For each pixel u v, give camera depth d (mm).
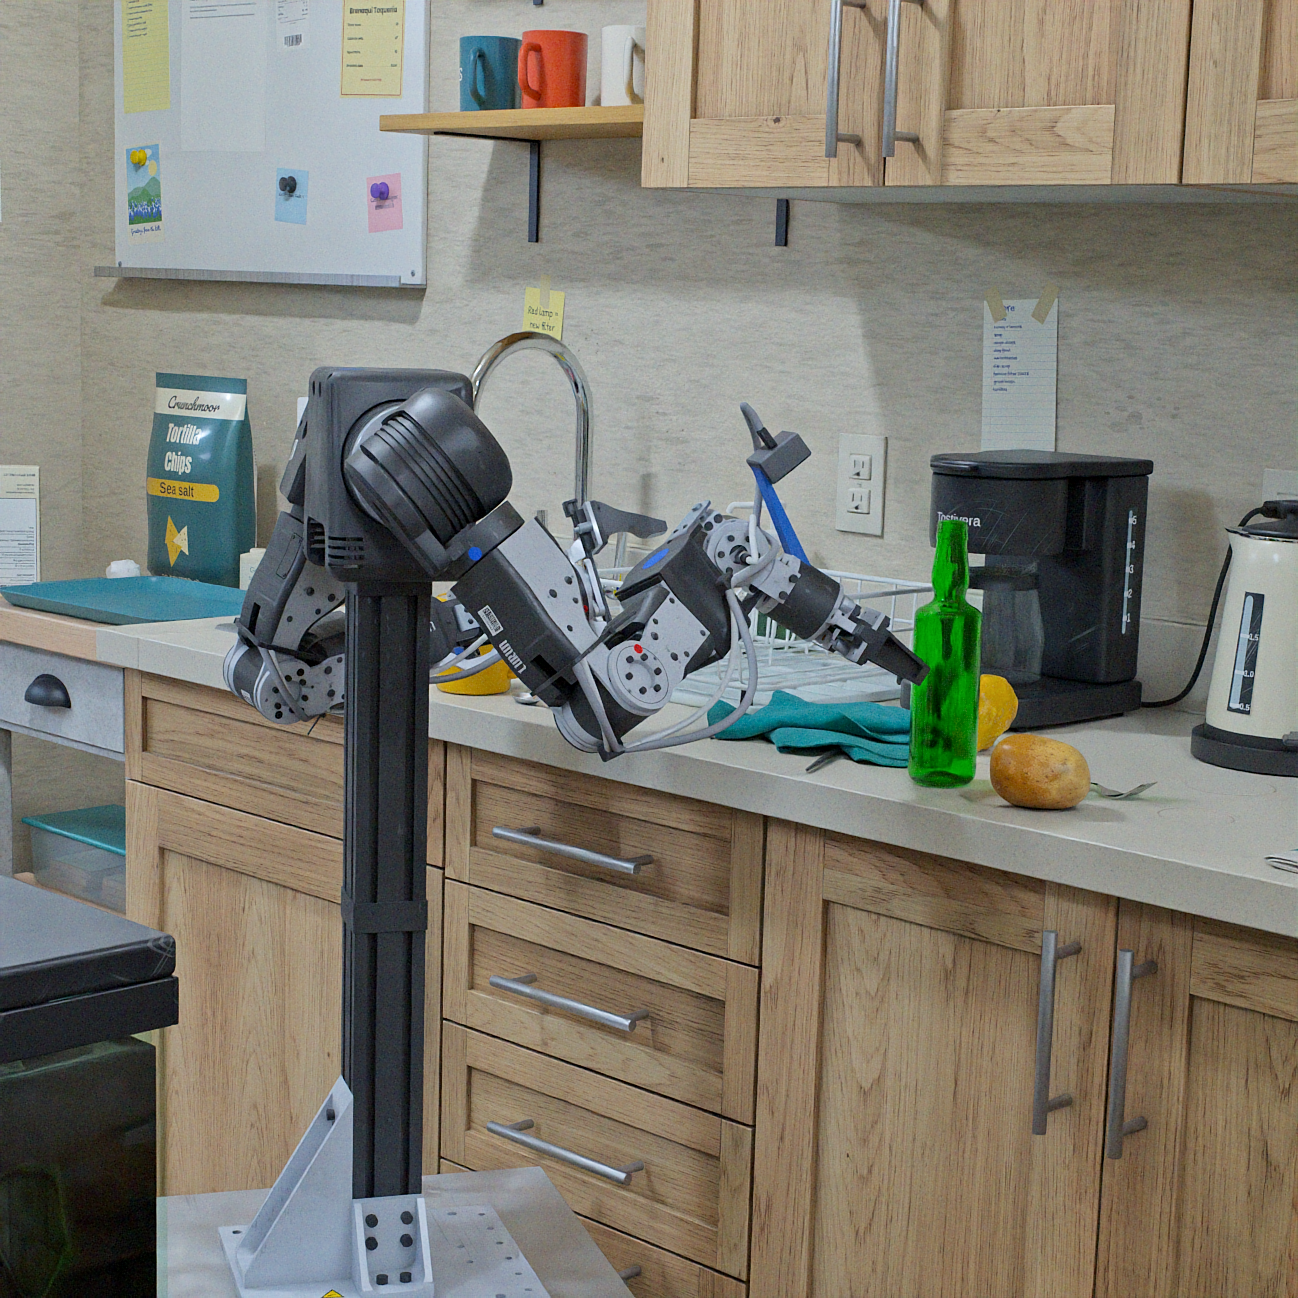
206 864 2877
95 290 3956
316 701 2161
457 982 2560
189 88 3703
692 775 2235
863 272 2836
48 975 985
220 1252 2153
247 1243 2105
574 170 3155
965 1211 2117
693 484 3059
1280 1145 1890
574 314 3180
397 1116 2070
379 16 3377
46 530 4003
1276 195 2295
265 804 2770
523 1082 2501
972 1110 2101
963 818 2019
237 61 3613
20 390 3934
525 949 2491
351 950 2054
